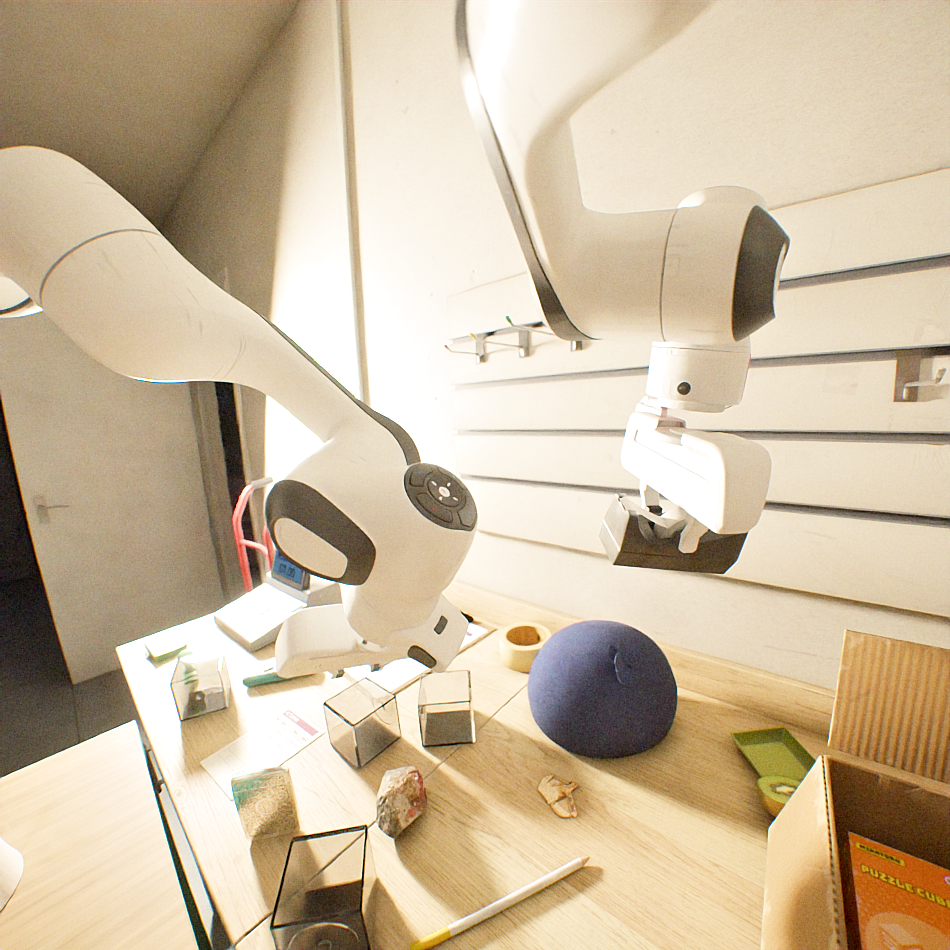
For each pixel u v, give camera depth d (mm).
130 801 437
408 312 973
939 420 411
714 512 324
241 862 402
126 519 2110
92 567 2006
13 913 316
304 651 376
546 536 795
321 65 1053
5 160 235
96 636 2030
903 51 384
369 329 1082
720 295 240
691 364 336
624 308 279
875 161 419
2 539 3396
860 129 421
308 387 389
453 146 806
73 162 265
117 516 2078
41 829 396
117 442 2055
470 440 883
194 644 851
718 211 238
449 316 865
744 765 497
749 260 226
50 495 1860
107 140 1558
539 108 156
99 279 252
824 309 464
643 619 710
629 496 673
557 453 750
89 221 251
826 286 459
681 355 340
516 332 763
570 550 787
